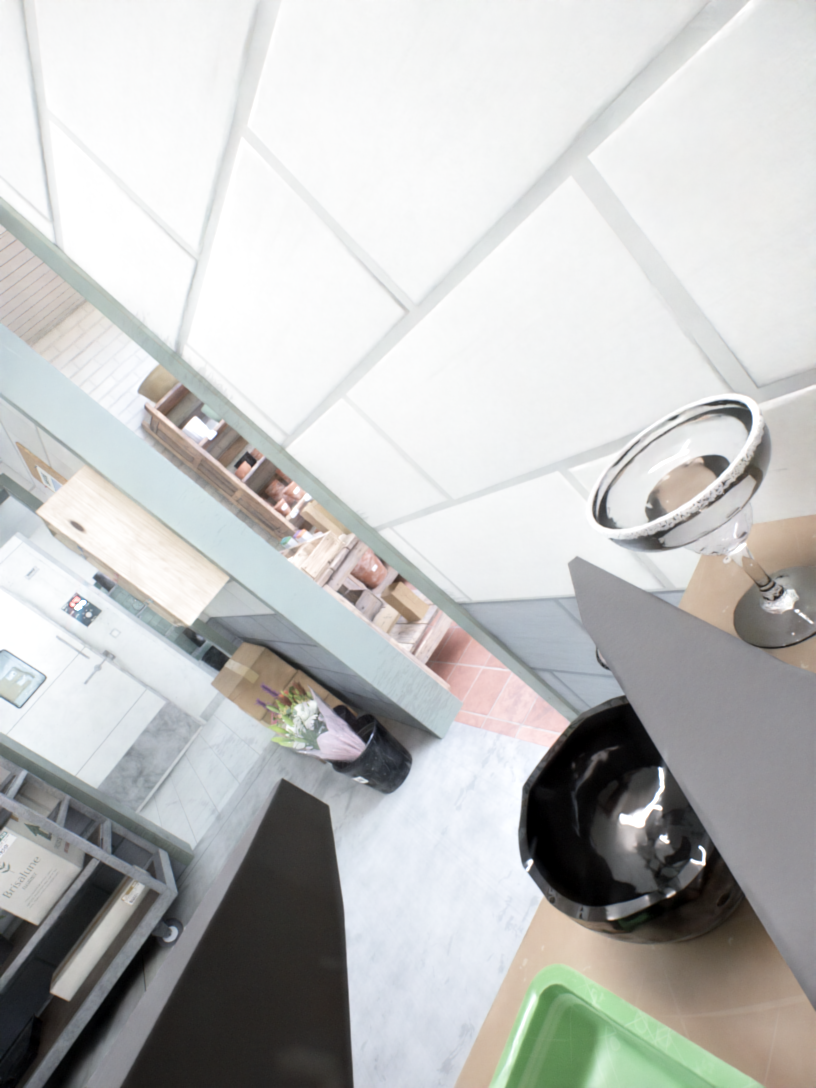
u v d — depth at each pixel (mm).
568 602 797
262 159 475
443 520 809
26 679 6286
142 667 5128
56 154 626
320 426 789
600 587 62
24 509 5741
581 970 330
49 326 3293
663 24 274
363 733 2421
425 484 757
